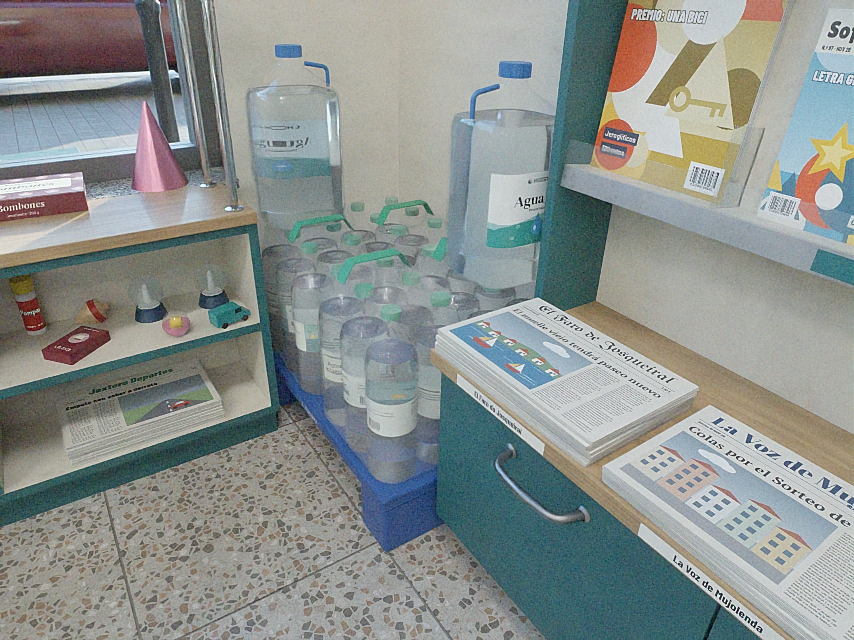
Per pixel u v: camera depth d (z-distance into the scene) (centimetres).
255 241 107.3
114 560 100.4
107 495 113.5
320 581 98.0
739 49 63.6
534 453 72.6
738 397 75.2
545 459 71.0
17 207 97.6
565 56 74.8
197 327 112.7
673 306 85.9
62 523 107.1
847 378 68.0
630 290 91.9
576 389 69.3
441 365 82.5
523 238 90.3
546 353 76.2
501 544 85.0
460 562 102.1
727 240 63.6
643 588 62.1
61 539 103.9
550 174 82.4
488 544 88.3
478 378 75.8
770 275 72.7
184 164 126.6
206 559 101.2
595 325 91.1
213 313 110.6
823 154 58.3
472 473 86.9
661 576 59.4
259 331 117.0
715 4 65.0
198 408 117.0
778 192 62.4
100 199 108.7
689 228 67.1
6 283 106.0
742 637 52.6
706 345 82.9
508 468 78.4
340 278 96.7
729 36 64.3
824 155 58.3
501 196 85.8
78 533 105.2
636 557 61.8
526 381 70.5
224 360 137.6
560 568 74.0
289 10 116.1
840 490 57.0
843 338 67.3
